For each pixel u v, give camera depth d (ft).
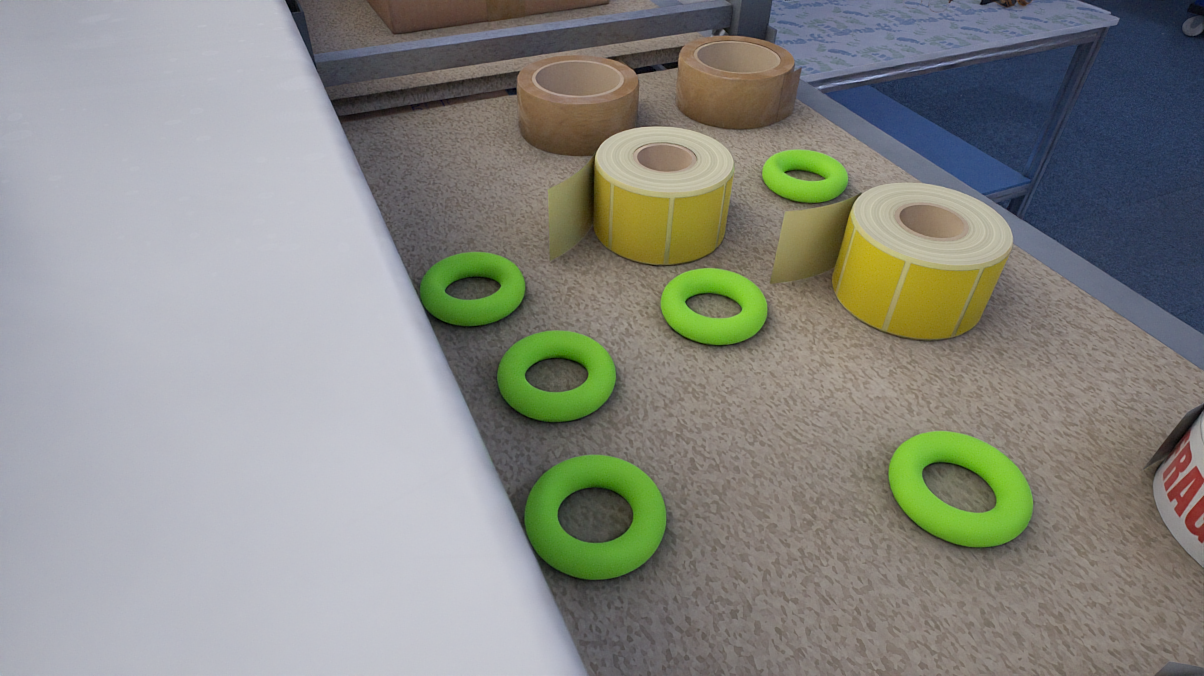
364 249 0.529
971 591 1.184
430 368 0.443
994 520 1.216
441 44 2.371
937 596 1.176
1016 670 1.091
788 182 2.014
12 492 0.370
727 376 1.532
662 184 1.702
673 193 1.679
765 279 1.779
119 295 0.485
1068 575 1.209
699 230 1.762
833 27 6.568
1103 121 10.807
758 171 2.161
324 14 3.036
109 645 0.314
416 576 0.341
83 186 0.583
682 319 1.586
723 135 2.323
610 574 1.158
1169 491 1.282
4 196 0.570
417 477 0.382
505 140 2.268
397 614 0.327
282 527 0.358
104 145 0.632
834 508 1.296
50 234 0.534
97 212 0.556
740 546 1.236
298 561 0.345
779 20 6.671
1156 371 1.570
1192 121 10.870
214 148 0.632
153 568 0.341
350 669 0.309
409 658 0.313
